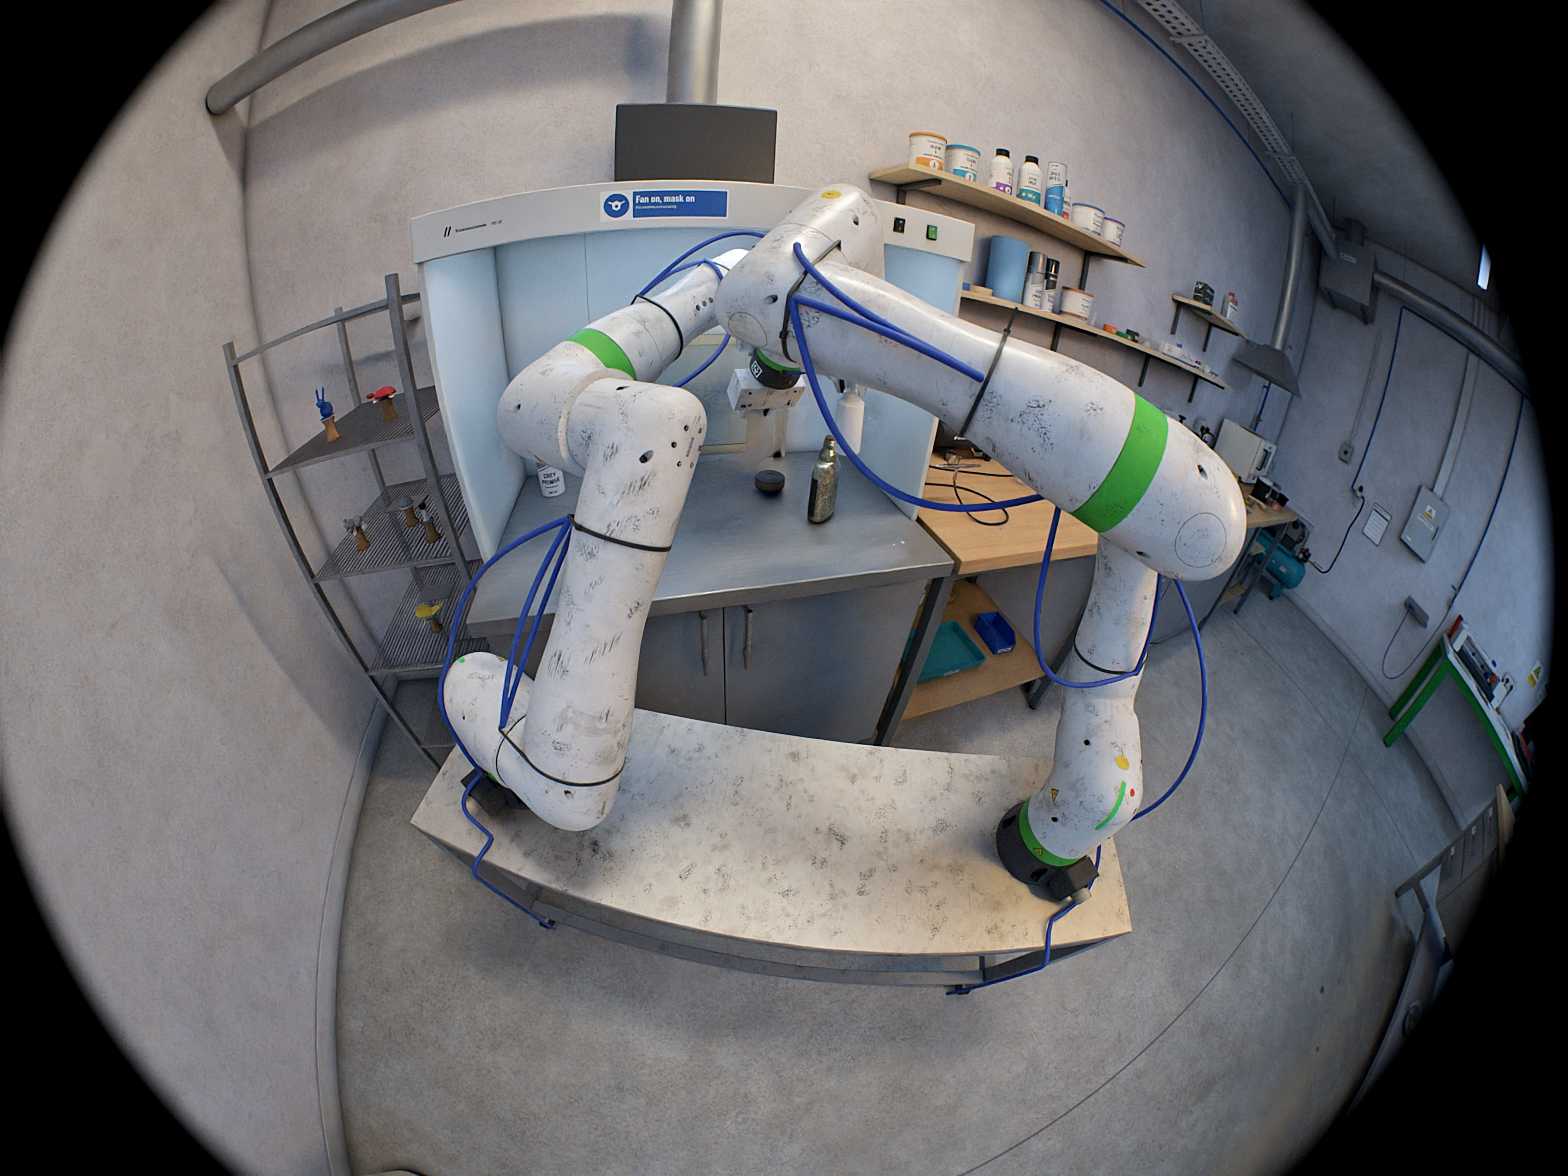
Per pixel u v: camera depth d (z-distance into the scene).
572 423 0.414
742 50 0.706
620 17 0.566
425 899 0.970
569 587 0.421
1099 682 0.497
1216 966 0.686
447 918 0.944
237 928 0.398
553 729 0.427
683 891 0.558
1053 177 0.902
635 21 0.585
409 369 0.616
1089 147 0.955
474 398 0.788
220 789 0.538
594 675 0.429
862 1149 0.532
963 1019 0.813
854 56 0.749
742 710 1.169
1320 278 1.221
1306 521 2.100
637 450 0.386
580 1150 0.482
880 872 0.588
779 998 0.903
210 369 0.555
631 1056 0.737
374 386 0.999
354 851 1.014
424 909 0.944
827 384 1.273
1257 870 0.906
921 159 0.878
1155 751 1.475
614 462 0.389
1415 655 1.020
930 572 0.942
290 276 0.684
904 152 0.970
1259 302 1.480
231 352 0.425
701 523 1.018
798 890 0.567
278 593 0.933
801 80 0.791
